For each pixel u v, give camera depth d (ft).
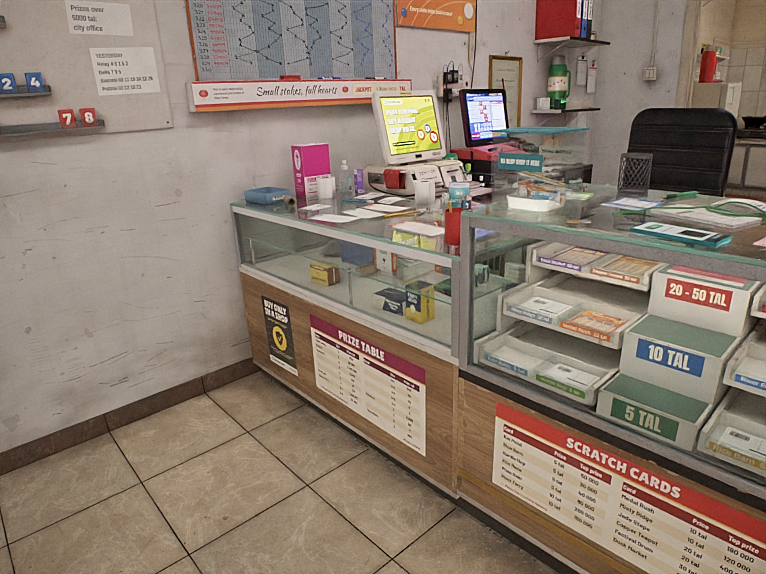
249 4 6.205
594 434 3.369
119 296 6.002
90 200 5.543
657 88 11.565
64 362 5.735
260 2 6.293
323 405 6.164
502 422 3.987
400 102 6.874
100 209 5.636
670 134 7.427
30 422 5.615
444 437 4.584
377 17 7.567
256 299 6.782
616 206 3.690
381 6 7.569
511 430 3.937
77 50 5.081
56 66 4.989
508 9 9.626
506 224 3.462
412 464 5.081
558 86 10.725
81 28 5.054
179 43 5.785
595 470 3.439
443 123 8.418
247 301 7.021
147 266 6.152
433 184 5.846
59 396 5.777
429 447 4.793
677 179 7.450
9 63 4.711
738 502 2.752
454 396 4.334
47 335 5.548
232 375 7.306
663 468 3.054
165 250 6.260
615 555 3.494
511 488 4.107
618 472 3.304
